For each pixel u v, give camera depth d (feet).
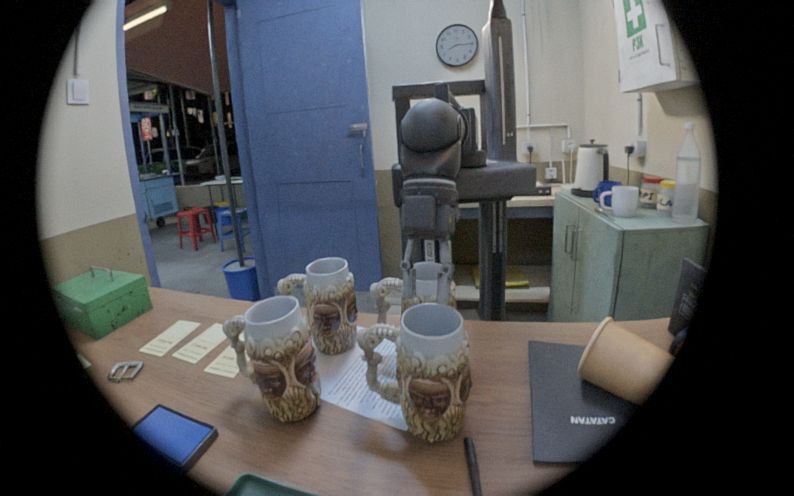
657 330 1.380
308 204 5.762
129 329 1.805
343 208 5.614
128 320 1.887
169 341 1.688
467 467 0.891
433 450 0.976
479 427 1.050
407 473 0.895
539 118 5.736
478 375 1.325
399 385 1.045
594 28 4.682
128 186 3.455
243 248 10.652
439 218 1.074
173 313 2.031
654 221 2.651
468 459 0.902
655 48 2.515
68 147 2.714
